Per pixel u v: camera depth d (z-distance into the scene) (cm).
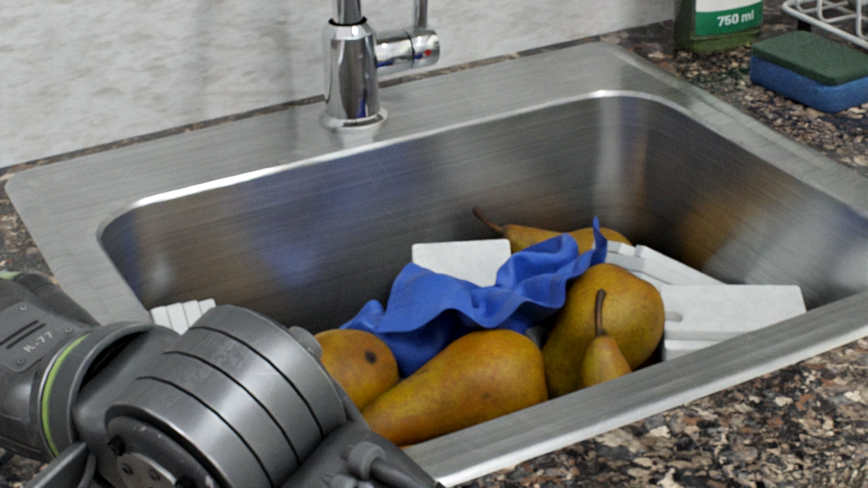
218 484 45.8
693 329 96.7
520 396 91.3
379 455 46.8
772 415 76.0
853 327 82.8
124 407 46.5
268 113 115.0
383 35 110.2
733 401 77.3
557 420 76.0
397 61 110.3
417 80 120.3
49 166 106.4
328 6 115.7
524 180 115.8
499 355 91.7
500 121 112.9
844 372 79.3
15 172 106.7
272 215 106.3
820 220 100.3
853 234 97.5
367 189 109.3
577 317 95.7
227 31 112.4
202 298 105.8
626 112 116.9
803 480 70.8
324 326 111.6
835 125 109.8
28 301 58.5
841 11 133.6
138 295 102.6
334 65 108.5
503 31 124.6
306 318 110.6
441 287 96.2
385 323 97.1
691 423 75.6
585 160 118.0
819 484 71.2
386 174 109.7
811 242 101.6
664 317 97.1
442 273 97.4
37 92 106.9
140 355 51.9
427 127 110.9
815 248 101.3
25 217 99.2
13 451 54.6
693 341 97.0
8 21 103.7
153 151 108.6
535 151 115.4
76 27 106.4
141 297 102.9
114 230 99.6
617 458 73.2
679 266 107.4
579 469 72.5
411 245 112.8
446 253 108.9
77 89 108.4
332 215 108.6
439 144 111.0
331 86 109.5
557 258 102.0
